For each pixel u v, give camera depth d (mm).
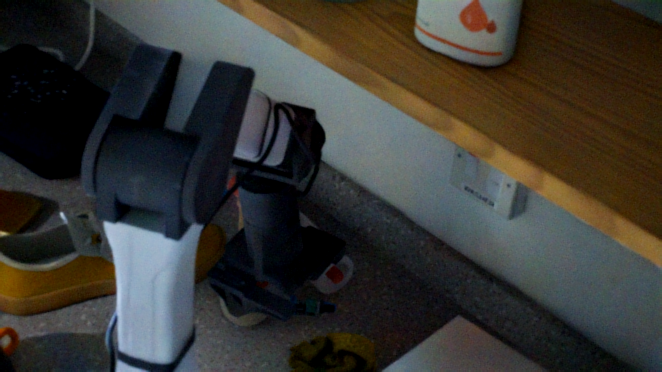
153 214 876
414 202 1376
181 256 876
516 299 1279
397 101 916
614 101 910
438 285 1368
